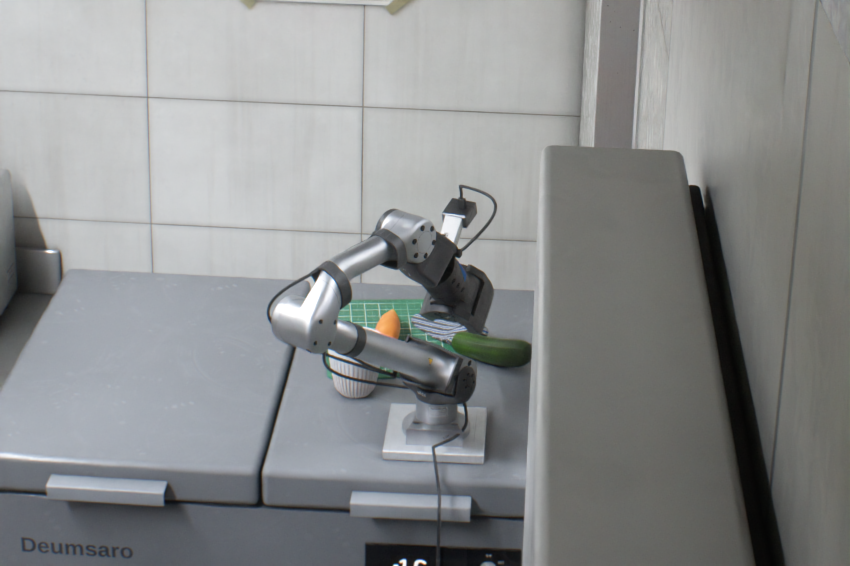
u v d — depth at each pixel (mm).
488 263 3577
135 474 2818
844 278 582
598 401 772
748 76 862
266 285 3435
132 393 3018
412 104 3475
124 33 3425
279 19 3421
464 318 2909
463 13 3421
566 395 776
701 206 1019
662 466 725
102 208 3534
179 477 2820
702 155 1068
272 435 2928
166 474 2818
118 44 3432
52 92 3459
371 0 3406
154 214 3538
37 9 3408
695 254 921
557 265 899
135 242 3556
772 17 785
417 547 2864
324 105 3474
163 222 3544
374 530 2857
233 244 3559
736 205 887
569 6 3419
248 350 3187
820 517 603
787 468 682
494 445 2929
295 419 2971
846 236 582
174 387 3046
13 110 3470
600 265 901
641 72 1671
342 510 2854
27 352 3128
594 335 830
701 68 1097
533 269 3582
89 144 3493
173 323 3266
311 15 3419
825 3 619
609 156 1040
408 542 2865
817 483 613
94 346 3165
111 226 3545
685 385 789
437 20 3425
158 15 3415
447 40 3437
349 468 2838
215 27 3424
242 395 3035
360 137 3494
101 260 3567
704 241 973
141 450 2849
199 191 3525
